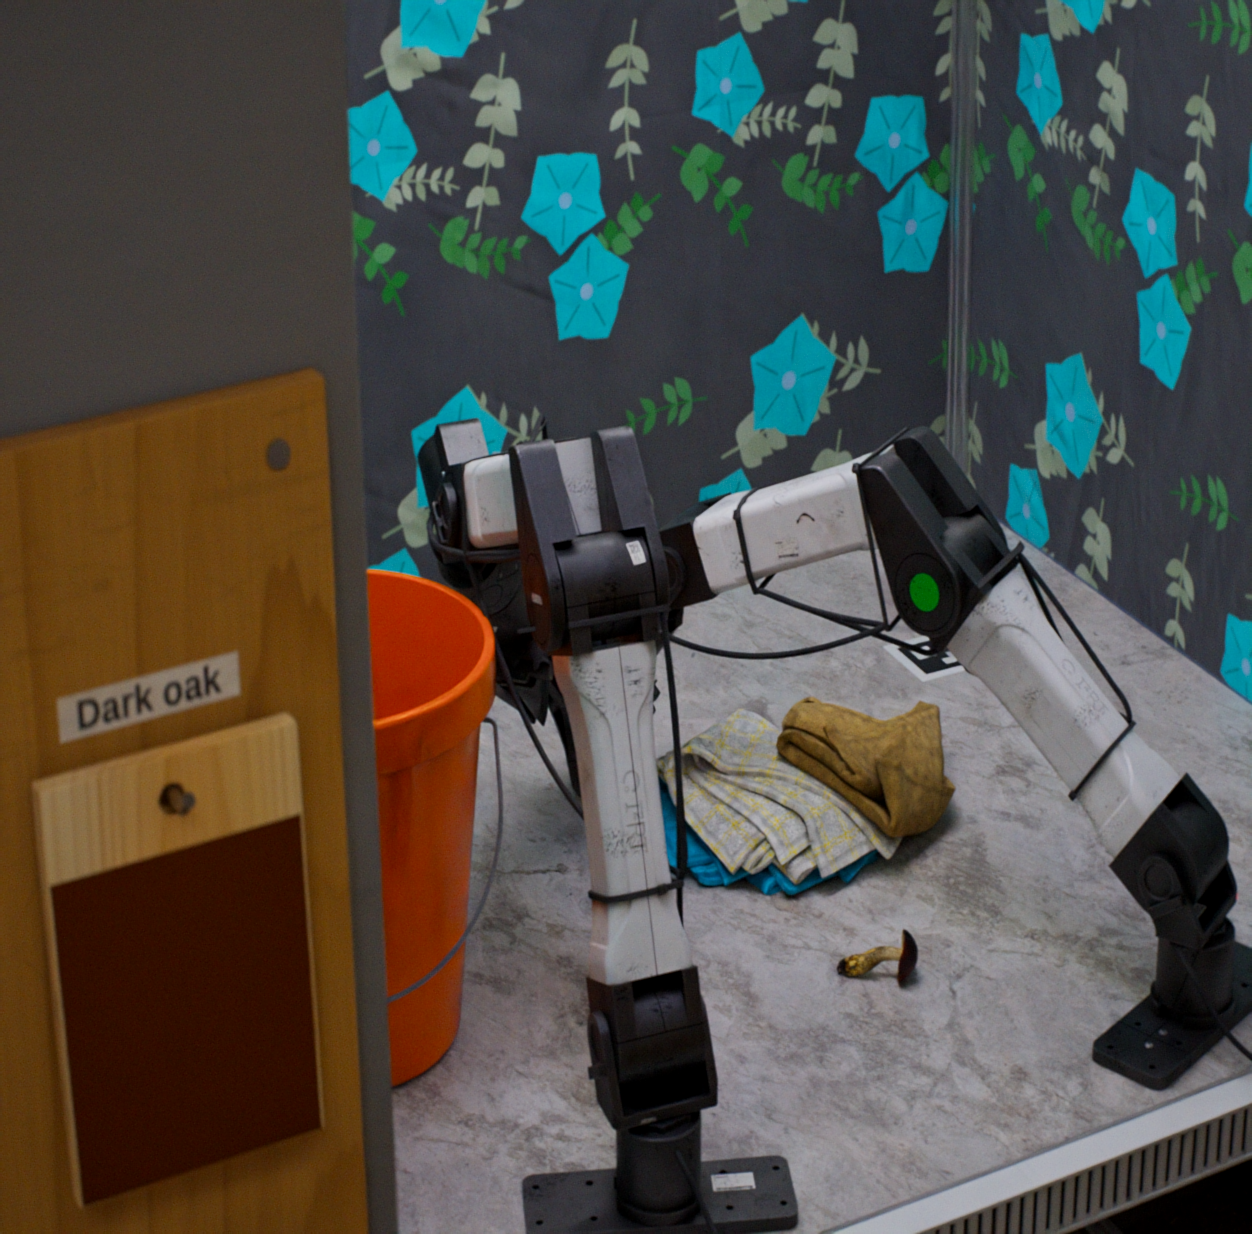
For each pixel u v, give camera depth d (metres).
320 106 1.017
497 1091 2.233
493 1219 2.093
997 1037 2.280
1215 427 2.736
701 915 2.449
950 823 2.572
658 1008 2.047
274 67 1.004
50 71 0.964
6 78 0.957
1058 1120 2.181
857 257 3.048
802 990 2.346
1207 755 2.668
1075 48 2.850
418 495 2.892
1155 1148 2.168
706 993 2.346
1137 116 2.772
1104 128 2.827
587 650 2.027
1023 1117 2.186
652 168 2.906
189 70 0.989
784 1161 2.127
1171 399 2.796
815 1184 2.121
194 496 1.019
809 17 2.938
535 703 2.446
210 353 1.023
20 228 0.975
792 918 2.442
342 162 1.027
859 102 2.994
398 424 2.859
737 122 2.935
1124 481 2.893
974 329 3.111
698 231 2.951
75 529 1.001
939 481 2.312
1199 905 2.274
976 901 2.458
